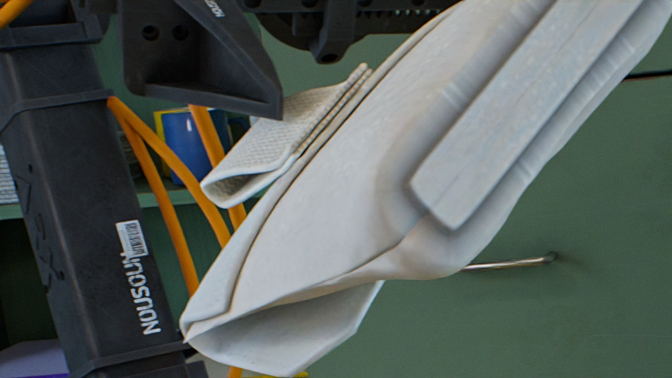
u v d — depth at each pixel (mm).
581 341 1659
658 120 1596
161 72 555
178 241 881
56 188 867
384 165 370
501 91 385
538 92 390
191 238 2339
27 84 871
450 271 379
